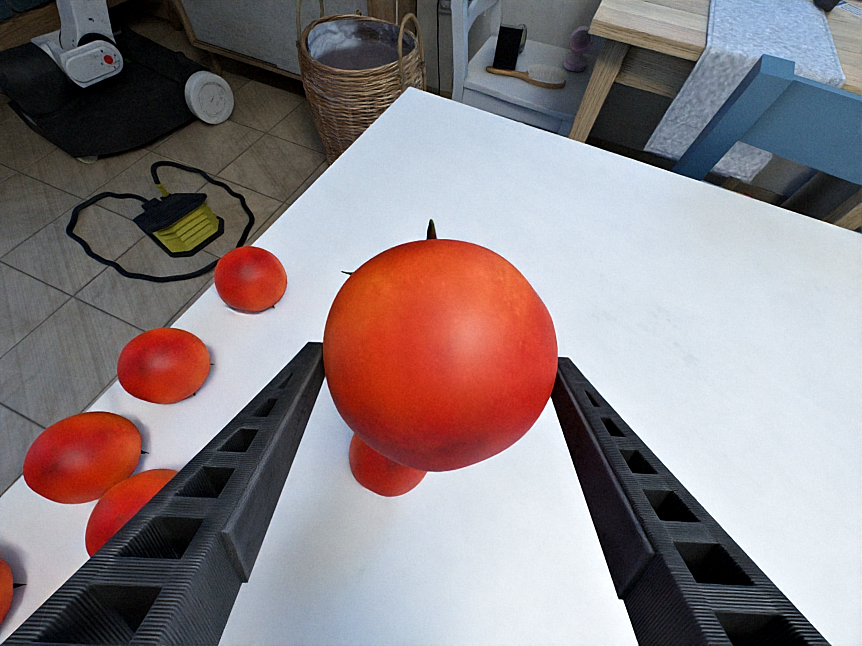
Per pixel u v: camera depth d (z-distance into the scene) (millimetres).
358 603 231
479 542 252
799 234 430
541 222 413
